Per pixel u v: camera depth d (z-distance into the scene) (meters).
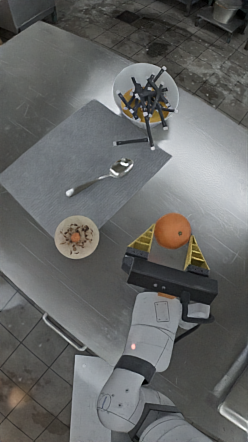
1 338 1.363
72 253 0.652
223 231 0.718
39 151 0.775
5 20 1.850
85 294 0.661
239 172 0.775
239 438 0.551
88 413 1.248
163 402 0.337
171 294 0.374
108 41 2.063
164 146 0.792
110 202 0.731
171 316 0.390
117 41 2.065
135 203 0.735
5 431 1.201
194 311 0.393
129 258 0.453
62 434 1.215
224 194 0.751
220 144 0.802
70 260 0.685
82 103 0.836
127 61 0.903
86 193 0.738
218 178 0.766
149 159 0.774
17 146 0.783
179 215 0.503
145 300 0.406
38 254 0.687
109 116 0.818
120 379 0.338
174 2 2.316
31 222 0.713
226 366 0.612
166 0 2.323
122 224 0.717
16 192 0.734
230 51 2.086
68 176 0.752
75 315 0.645
